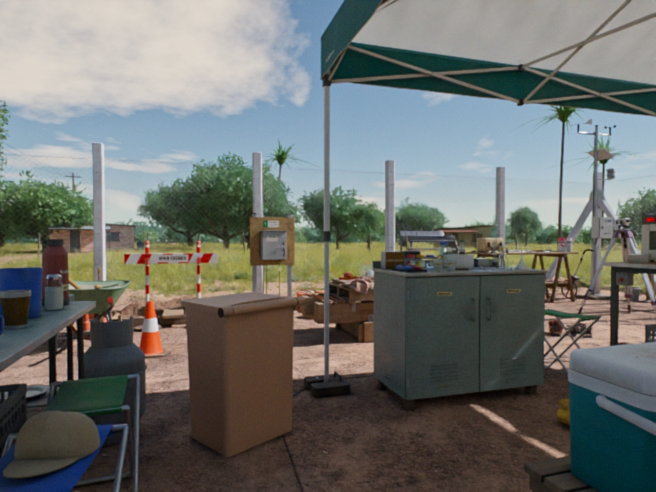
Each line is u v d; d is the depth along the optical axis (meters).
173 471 1.856
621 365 1.076
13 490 0.973
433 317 2.511
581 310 5.624
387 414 2.464
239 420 2.006
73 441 1.107
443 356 2.535
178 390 2.858
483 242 6.733
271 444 2.101
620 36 3.172
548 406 2.584
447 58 3.110
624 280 3.190
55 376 1.986
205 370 2.058
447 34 2.946
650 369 1.037
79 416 1.154
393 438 2.165
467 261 2.710
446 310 2.535
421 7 2.745
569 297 7.368
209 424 2.057
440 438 2.166
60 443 1.086
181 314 4.943
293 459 1.958
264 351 2.098
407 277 2.479
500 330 2.646
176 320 5.078
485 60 3.198
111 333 2.107
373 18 2.753
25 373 3.223
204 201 34.198
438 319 2.521
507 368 2.667
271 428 2.143
